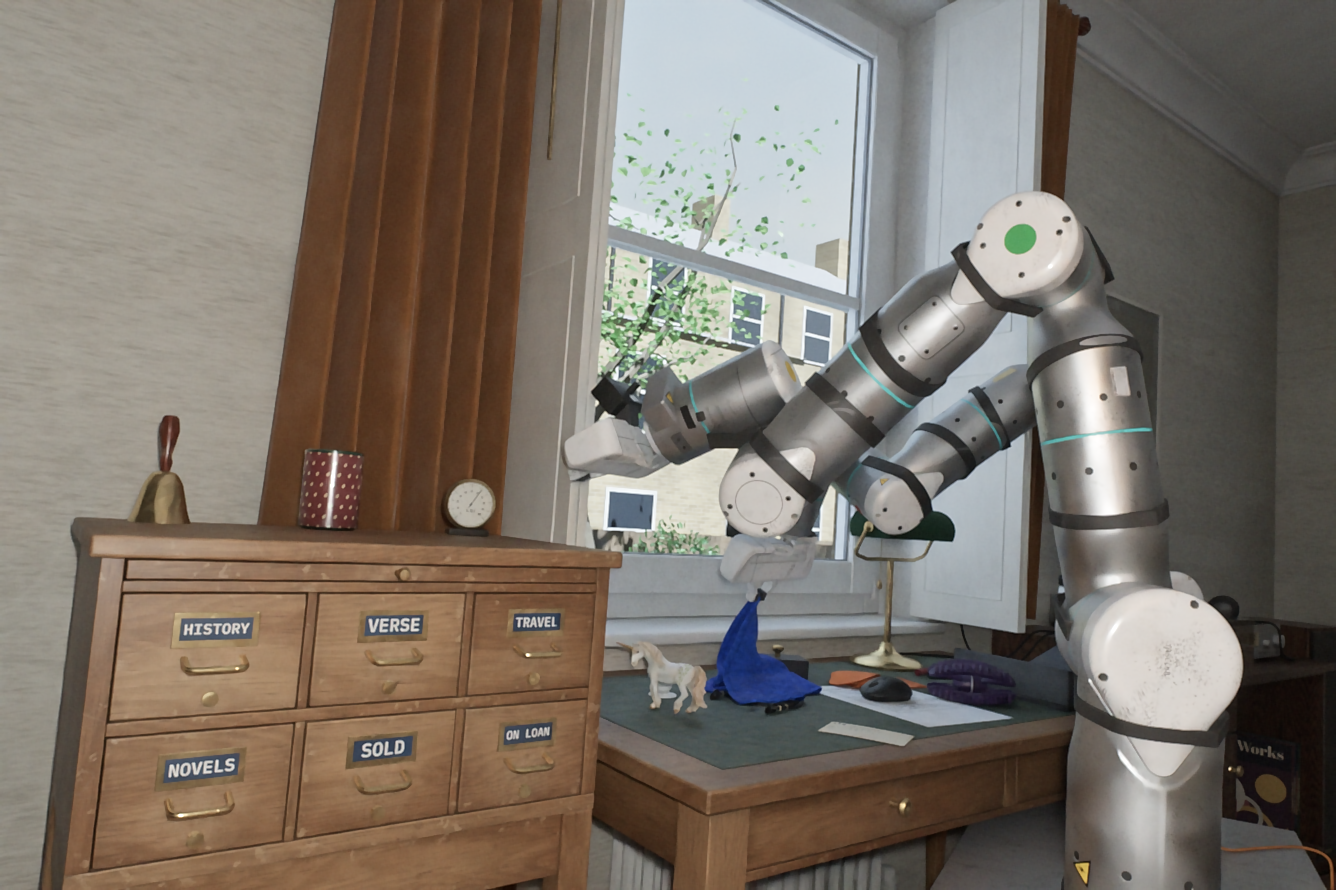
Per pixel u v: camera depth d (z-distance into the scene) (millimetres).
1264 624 2710
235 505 1291
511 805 966
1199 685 725
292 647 832
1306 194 3665
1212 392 3306
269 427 1321
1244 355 3491
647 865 1596
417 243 1342
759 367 1066
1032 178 2104
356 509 1117
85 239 1188
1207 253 3308
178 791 773
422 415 1401
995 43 2228
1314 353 3584
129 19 1225
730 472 990
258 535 872
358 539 924
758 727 1273
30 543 1144
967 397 1401
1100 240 2829
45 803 1147
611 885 1599
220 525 1027
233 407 1293
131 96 1224
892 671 1855
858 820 1155
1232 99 3189
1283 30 2780
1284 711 2877
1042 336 893
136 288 1222
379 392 1354
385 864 885
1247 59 2957
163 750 767
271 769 818
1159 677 734
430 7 1357
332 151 1299
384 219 1380
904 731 1310
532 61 1452
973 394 1393
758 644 1902
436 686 916
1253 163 3515
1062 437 868
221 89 1293
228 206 1295
